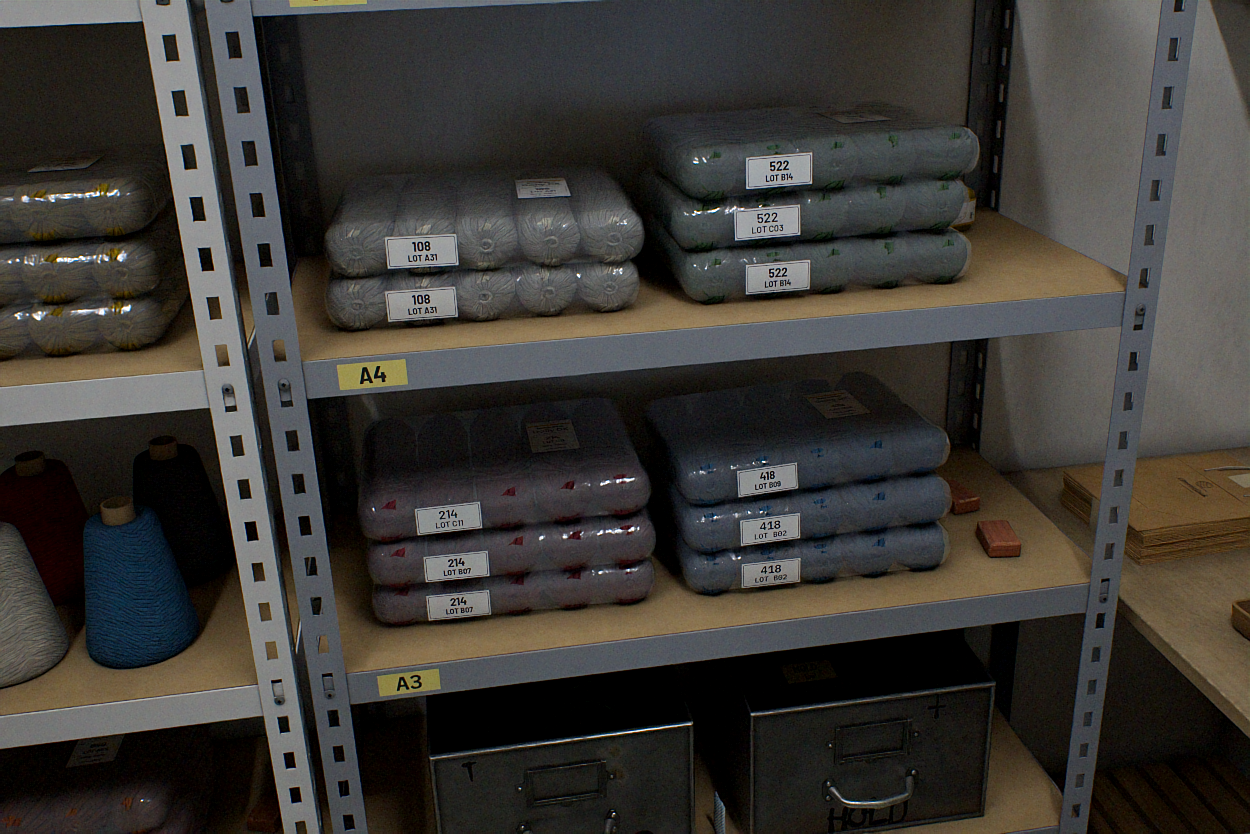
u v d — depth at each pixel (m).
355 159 1.635
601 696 1.844
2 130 1.548
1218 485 1.795
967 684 1.618
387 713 1.957
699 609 1.509
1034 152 1.796
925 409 1.922
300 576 1.346
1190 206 1.871
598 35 1.630
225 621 1.518
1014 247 1.585
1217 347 1.971
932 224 1.407
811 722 1.595
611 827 1.583
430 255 1.315
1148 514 1.717
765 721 1.583
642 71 1.657
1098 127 1.799
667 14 1.635
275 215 1.200
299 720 1.412
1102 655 1.579
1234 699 1.405
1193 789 2.201
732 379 1.846
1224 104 1.820
